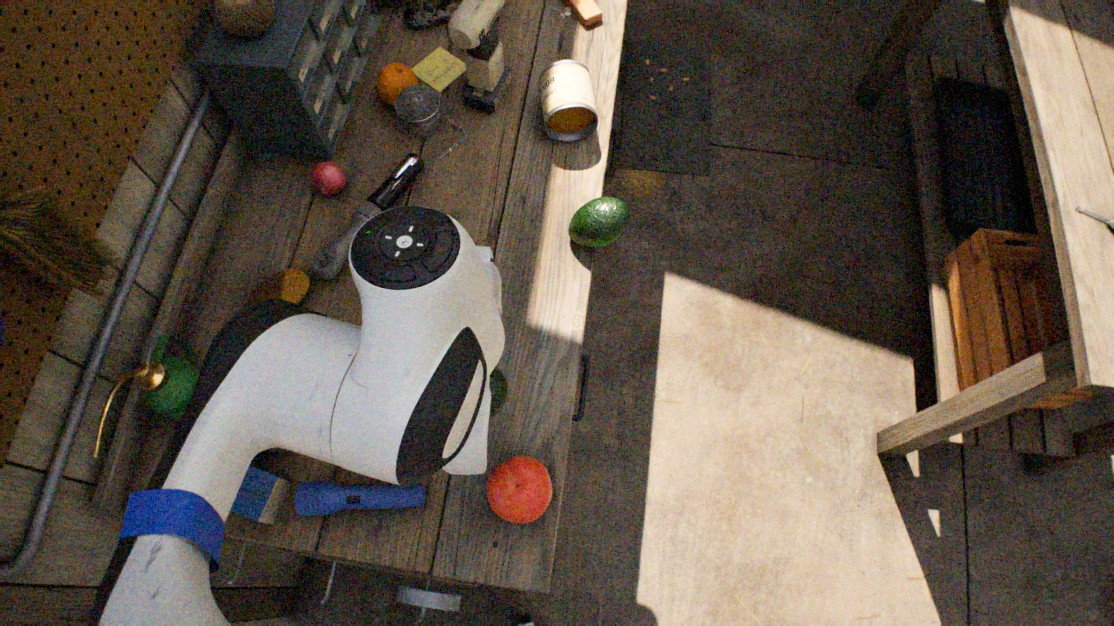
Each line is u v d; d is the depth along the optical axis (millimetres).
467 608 1594
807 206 2032
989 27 2351
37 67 622
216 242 999
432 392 397
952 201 1715
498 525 834
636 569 1626
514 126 1078
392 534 830
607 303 1910
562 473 858
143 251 856
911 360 1830
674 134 2139
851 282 1929
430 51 1145
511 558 818
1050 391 1119
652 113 2173
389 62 1136
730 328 1876
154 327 896
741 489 1700
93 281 683
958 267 1619
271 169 1051
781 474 1713
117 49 737
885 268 1946
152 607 303
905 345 1848
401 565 815
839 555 1630
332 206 1022
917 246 1975
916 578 1600
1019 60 1211
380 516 839
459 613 1590
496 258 983
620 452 1741
